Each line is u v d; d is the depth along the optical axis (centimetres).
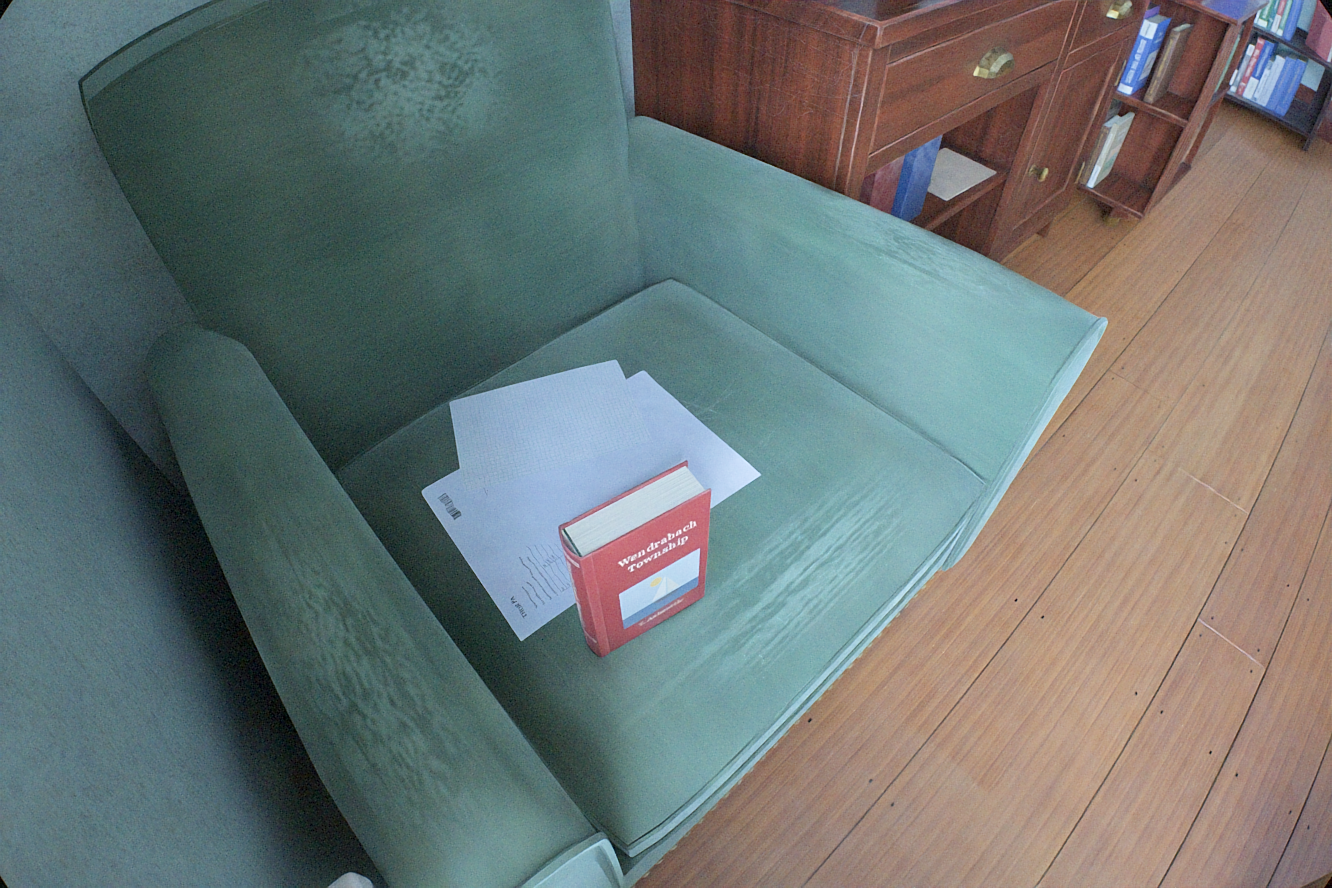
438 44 68.4
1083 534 118.9
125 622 44.1
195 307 67.5
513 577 64.9
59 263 66.2
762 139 93.8
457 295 84.2
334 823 59.4
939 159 134.0
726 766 56.9
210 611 68.5
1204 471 127.4
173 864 29.3
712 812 91.5
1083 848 86.2
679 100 101.6
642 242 102.6
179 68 55.4
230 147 60.2
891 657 105.3
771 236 81.6
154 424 84.6
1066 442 132.7
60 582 37.6
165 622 52.5
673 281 98.5
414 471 73.8
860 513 69.0
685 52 95.1
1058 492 124.9
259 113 60.4
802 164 90.9
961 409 74.2
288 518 51.5
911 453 74.7
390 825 37.6
